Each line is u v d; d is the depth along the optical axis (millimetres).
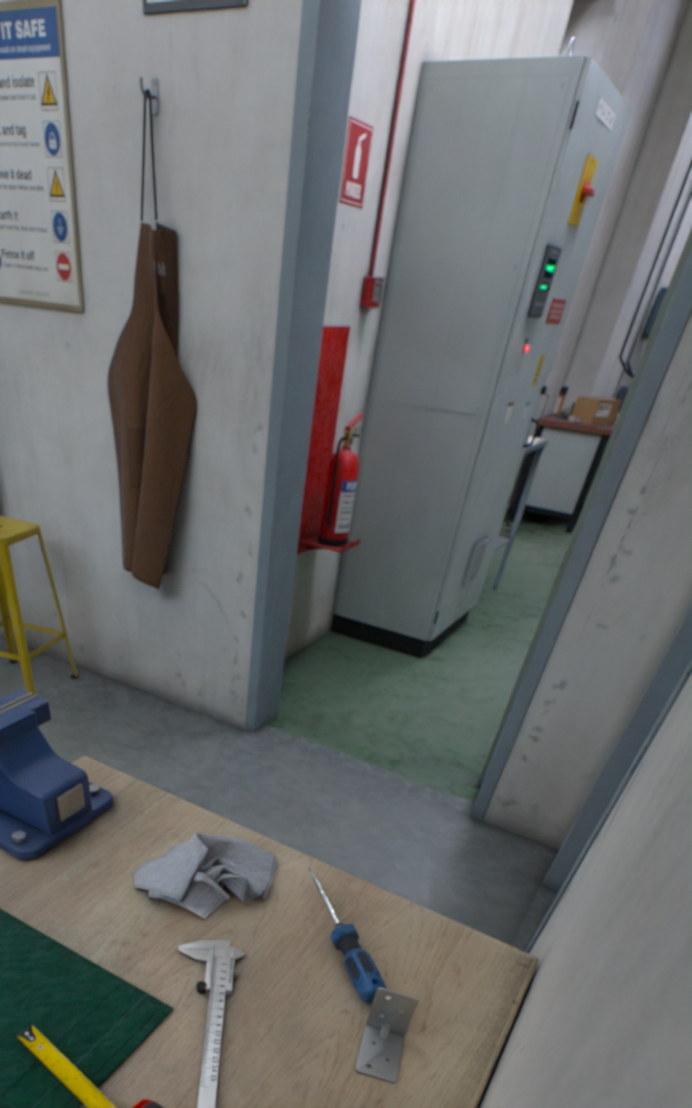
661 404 1575
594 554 1816
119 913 736
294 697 3102
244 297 1917
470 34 2472
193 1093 581
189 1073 595
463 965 717
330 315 2495
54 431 2516
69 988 649
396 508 3176
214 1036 620
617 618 1872
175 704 2967
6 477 2769
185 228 1898
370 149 2278
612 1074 226
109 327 2177
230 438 2171
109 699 2956
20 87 1914
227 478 2254
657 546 1732
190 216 1874
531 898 2168
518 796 2343
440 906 2107
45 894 750
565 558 2042
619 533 1759
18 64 1883
